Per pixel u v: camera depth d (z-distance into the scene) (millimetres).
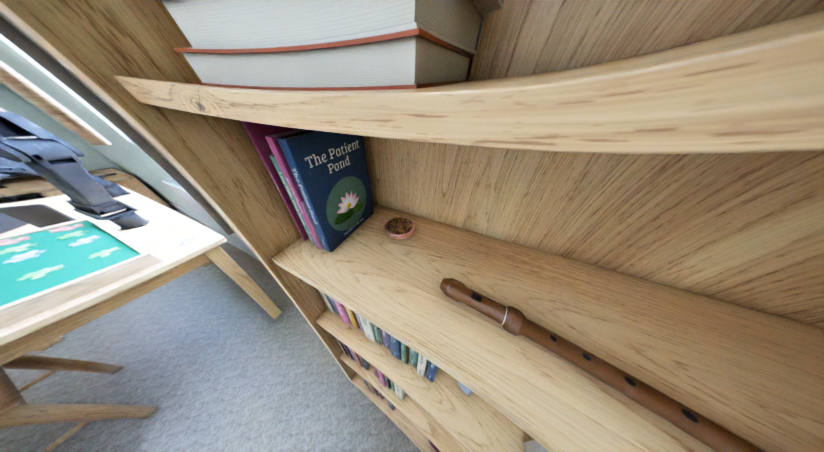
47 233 840
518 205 322
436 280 301
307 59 131
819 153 203
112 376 1118
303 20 123
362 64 116
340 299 281
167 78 213
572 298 275
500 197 329
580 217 290
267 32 140
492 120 62
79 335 1305
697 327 255
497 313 234
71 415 809
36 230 847
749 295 271
